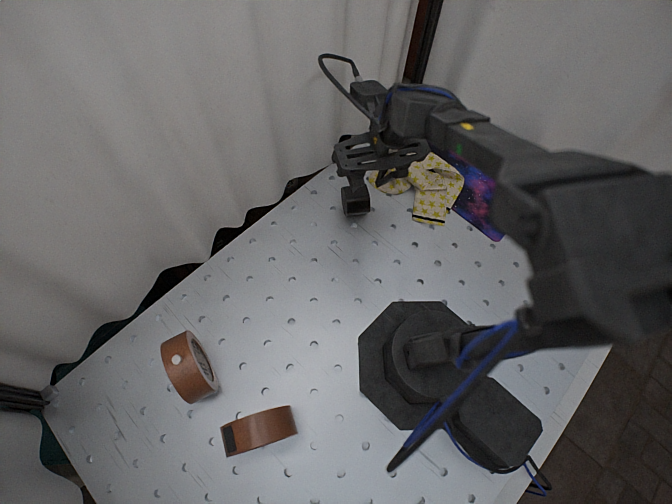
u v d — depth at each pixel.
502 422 0.483
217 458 0.505
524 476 0.500
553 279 0.169
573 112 0.588
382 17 0.565
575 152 0.225
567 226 0.166
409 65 1.908
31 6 0.242
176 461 0.501
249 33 0.411
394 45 0.658
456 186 0.726
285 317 0.604
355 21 0.559
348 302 0.618
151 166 0.430
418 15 1.661
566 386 0.557
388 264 0.651
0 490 0.361
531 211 0.175
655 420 1.183
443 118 0.320
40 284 0.434
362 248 0.665
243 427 0.437
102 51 0.308
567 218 0.167
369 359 0.566
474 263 0.666
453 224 0.692
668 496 1.063
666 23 0.414
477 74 0.668
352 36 0.582
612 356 1.296
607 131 0.570
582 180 0.206
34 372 0.511
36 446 0.492
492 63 0.638
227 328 0.593
